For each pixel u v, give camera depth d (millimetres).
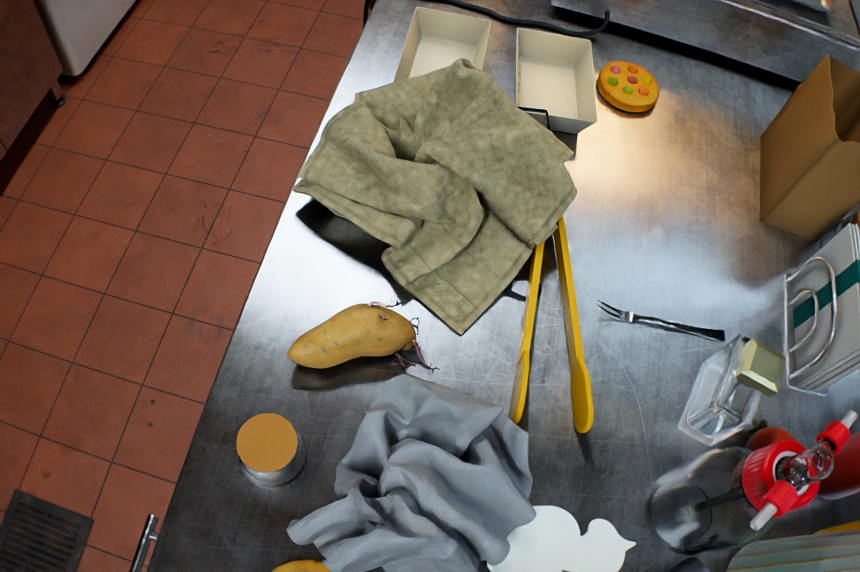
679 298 707
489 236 697
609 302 694
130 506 1369
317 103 1969
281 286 660
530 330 634
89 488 1374
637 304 697
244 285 1659
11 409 1429
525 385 591
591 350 665
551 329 672
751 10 817
